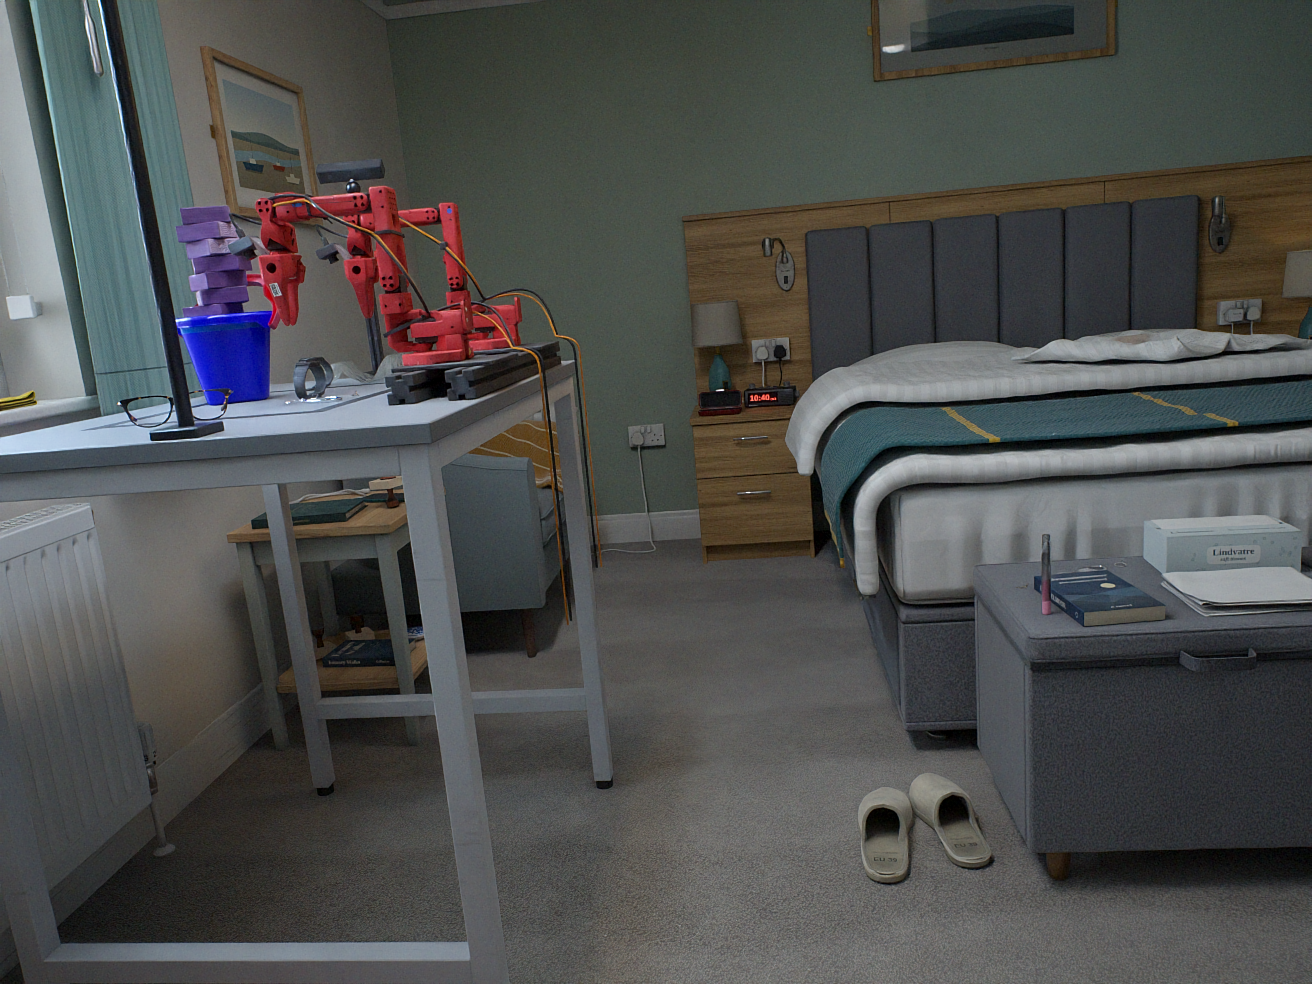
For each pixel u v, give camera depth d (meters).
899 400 2.634
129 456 1.136
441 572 1.134
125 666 2.020
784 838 1.840
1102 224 3.622
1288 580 1.601
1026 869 1.682
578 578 1.987
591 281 3.925
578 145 3.818
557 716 2.466
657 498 4.088
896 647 2.140
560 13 3.723
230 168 2.523
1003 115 3.651
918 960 1.485
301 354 2.899
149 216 1.107
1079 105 3.620
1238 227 3.623
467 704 1.185
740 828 1.887
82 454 1.142
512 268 3.943
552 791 2.092
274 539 2.043
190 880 1.876
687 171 3.800
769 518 3.626
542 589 2.808
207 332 1.546
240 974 1.287
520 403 1.523
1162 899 1.574
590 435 4.058
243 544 2.295
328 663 2.472
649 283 3.905
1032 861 1.703
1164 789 1.552
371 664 2.452
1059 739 1.550
